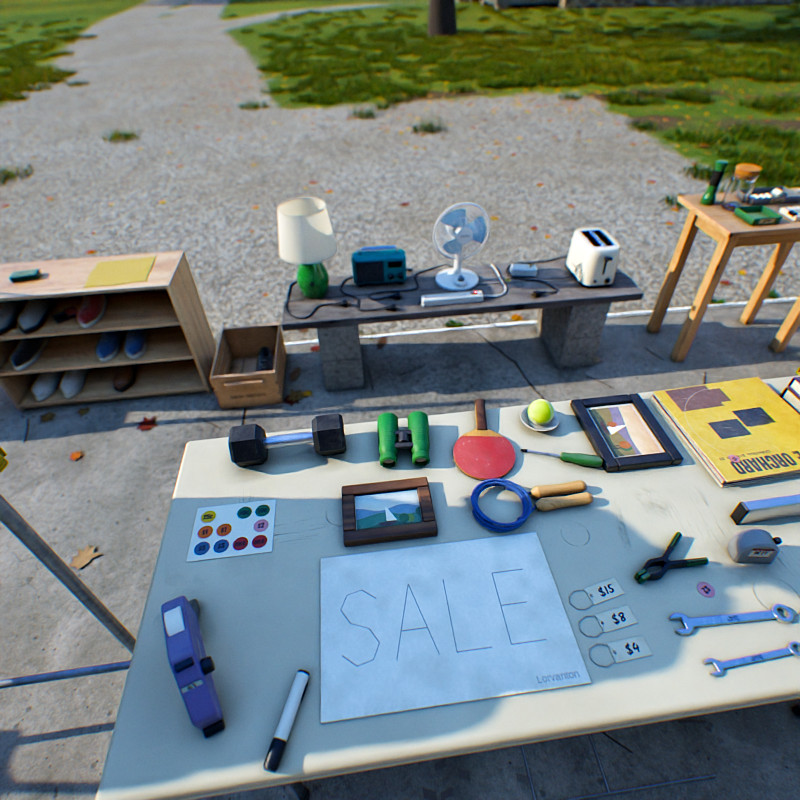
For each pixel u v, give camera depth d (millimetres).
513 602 962
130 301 2407
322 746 799
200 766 783
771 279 2713
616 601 963
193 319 2404
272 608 967
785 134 5456
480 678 864
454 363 2697
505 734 807
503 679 863
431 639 914
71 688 1551
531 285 2447
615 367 2646
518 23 13417
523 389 2532
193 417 2429
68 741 1447
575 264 2456
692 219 2418
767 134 5527
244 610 965
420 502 1116
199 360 2432
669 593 973
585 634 917
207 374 2535
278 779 778
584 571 1010
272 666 889
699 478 1176
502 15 14488
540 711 829
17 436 2357
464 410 2428
